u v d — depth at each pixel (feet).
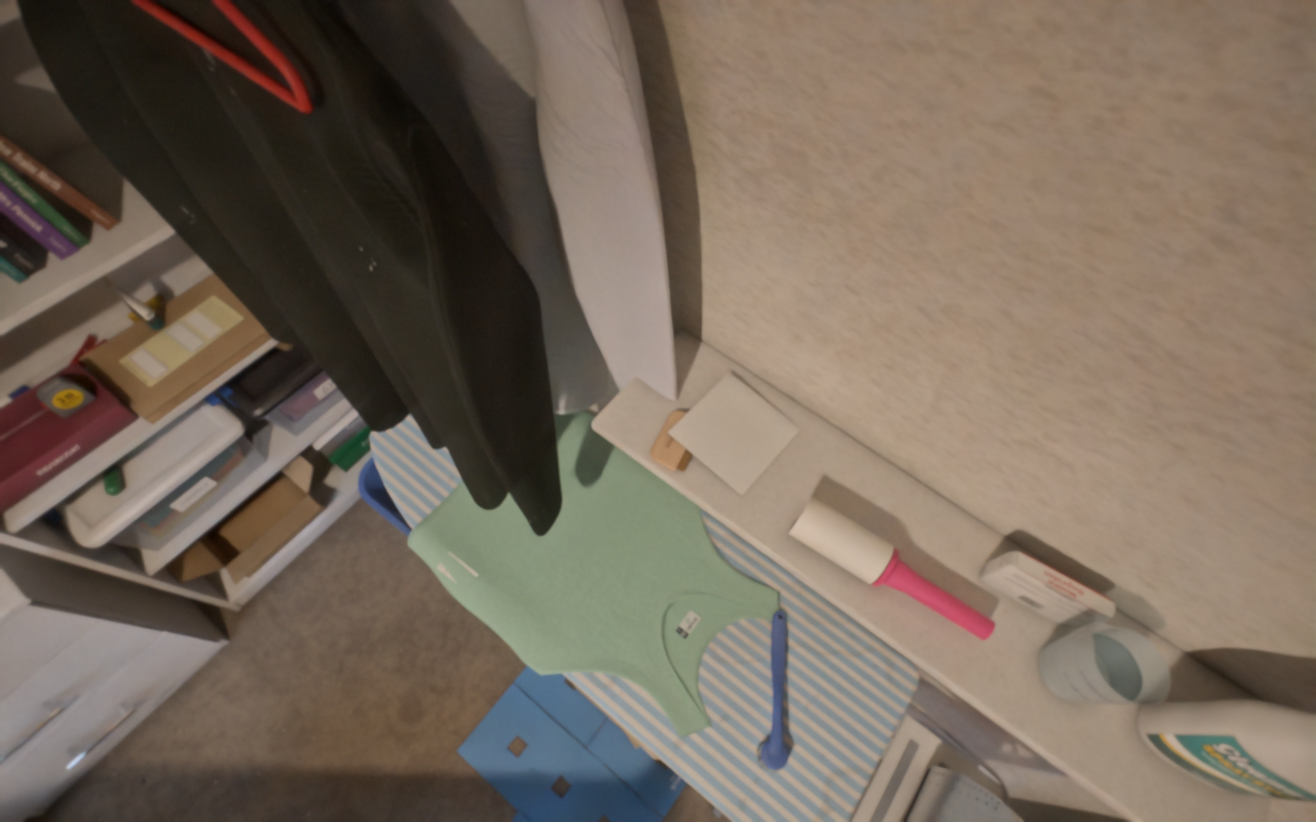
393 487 3.497
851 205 1.581
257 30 1.035
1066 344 1.478
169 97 1.654
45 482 3.796
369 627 5.864
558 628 3.160
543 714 5.566
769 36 1.393
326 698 5.557
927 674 3.543
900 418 2.068
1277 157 1.005
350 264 1.656
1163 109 1.050
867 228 1.601
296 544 6.007
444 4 1.425
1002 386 1.693
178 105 1.676
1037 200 1.282
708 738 2.966
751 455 2.248
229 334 4.298
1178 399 1.401
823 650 3.185
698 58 1.552
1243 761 1.591
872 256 1.657
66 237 3.207
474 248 1.388
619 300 2.025
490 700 5.615
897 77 1.281
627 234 1.737
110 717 4.948
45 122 3.472
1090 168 1.179
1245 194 1.064
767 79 1.473
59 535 4.183
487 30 1.436
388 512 5.495
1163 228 1.176
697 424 2.281
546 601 3.222
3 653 3.824
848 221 1.624
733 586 3.307
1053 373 1.559
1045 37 1.080
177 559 5.291
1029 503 1.963
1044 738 1.856
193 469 4.468
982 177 1.319
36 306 3.121
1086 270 1.322
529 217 2.009
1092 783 1.806
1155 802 1.791
